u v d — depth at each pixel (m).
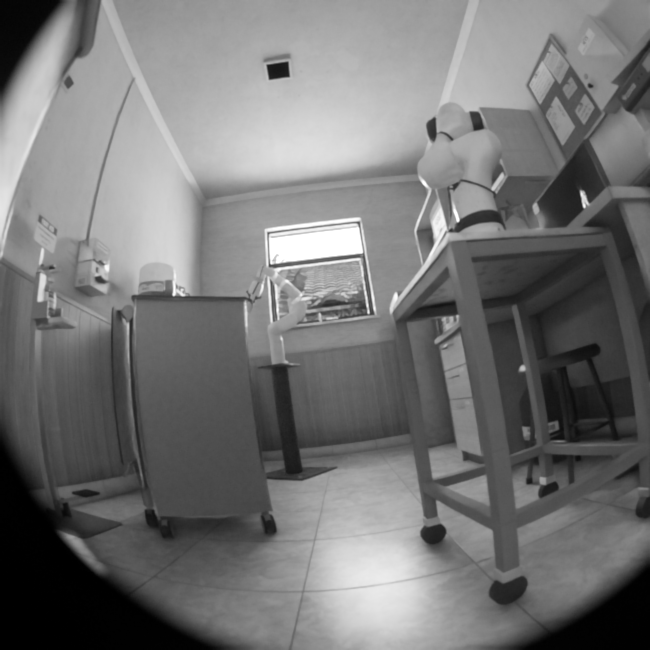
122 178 2.014
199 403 1.116
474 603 0.439
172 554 0.718
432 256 0.710
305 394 3.279
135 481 1.539
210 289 3.569
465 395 1.763
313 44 2.284
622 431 1.252
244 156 3.337
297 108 2.889
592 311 1.361
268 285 3.629
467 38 2.309
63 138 1.285
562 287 1.332
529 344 1.056
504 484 0.489
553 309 1.679
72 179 1.413
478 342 0.569
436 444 2.724
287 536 0.991
